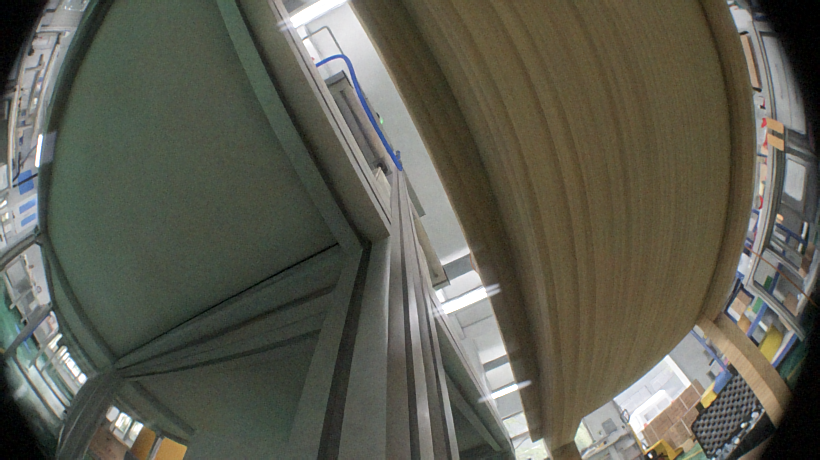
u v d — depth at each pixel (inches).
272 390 13.06
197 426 19.96
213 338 9.04
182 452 39.86
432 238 117.98
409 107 5.84
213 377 13.06
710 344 72.81
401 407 2.71
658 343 11.79
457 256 122.16
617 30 4.37
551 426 9.76
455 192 6.71
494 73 3.49
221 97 6.61
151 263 9.18
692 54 3.72
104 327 12.61
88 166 6.38
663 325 10.76
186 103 6.46
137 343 12.59
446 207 112.26
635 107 5.49
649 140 5.92
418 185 108.05
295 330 8.62
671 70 4.52
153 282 9.68
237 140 7.31
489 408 11.78
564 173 4.18
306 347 9.00
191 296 9.98
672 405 50.93
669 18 3.28
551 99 3.63
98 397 8.47
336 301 5.21
